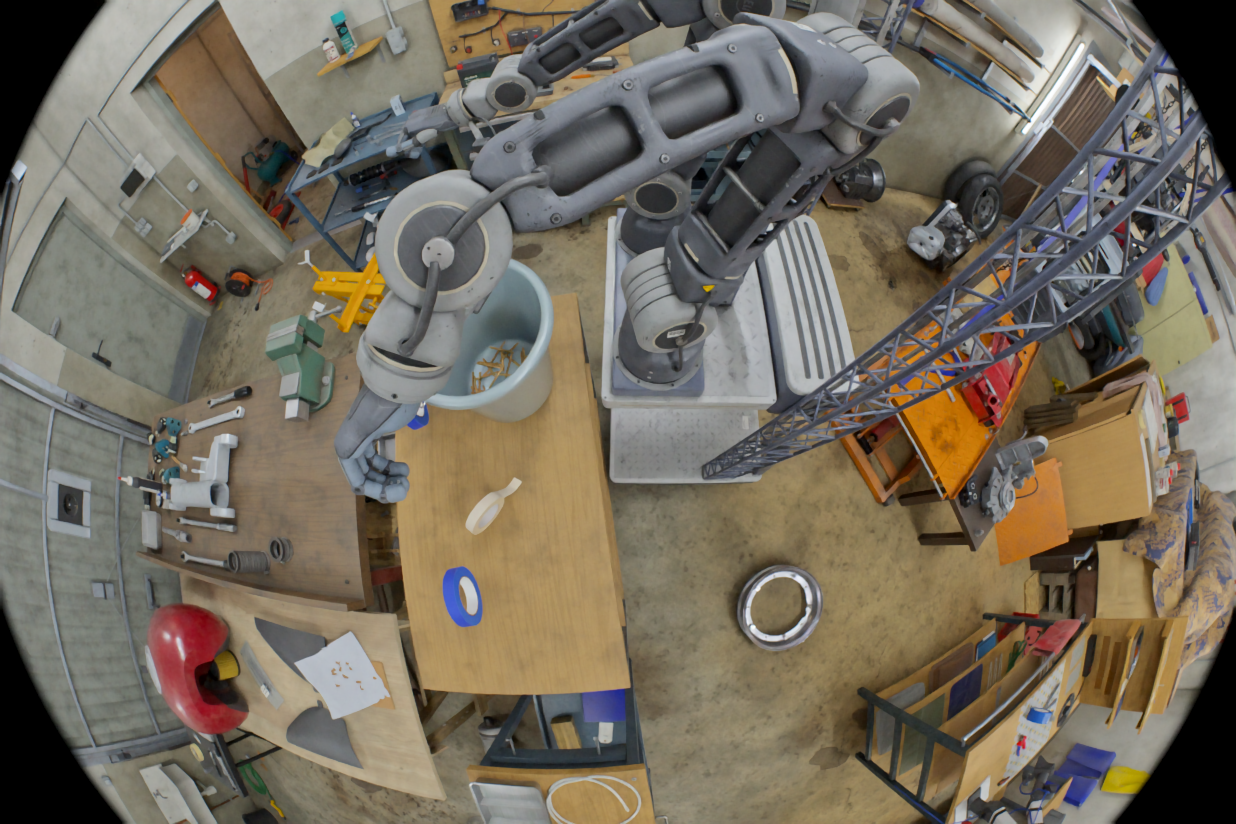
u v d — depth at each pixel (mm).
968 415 1118
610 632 673
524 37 1129
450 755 1175
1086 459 935
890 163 2005
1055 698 423
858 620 1380
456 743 1204
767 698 1288
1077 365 1809
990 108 1207
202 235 1406
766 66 137
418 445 790
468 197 146
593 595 697
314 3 581
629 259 717
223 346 1877
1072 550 1020
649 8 266
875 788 1003
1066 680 440
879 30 310
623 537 1539
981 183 1720
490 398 541
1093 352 1614
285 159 2507
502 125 1283
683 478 1435
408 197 136
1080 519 943
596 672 645
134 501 998
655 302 459
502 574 708
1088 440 922
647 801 544
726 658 1364
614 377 642
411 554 715
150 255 1144
